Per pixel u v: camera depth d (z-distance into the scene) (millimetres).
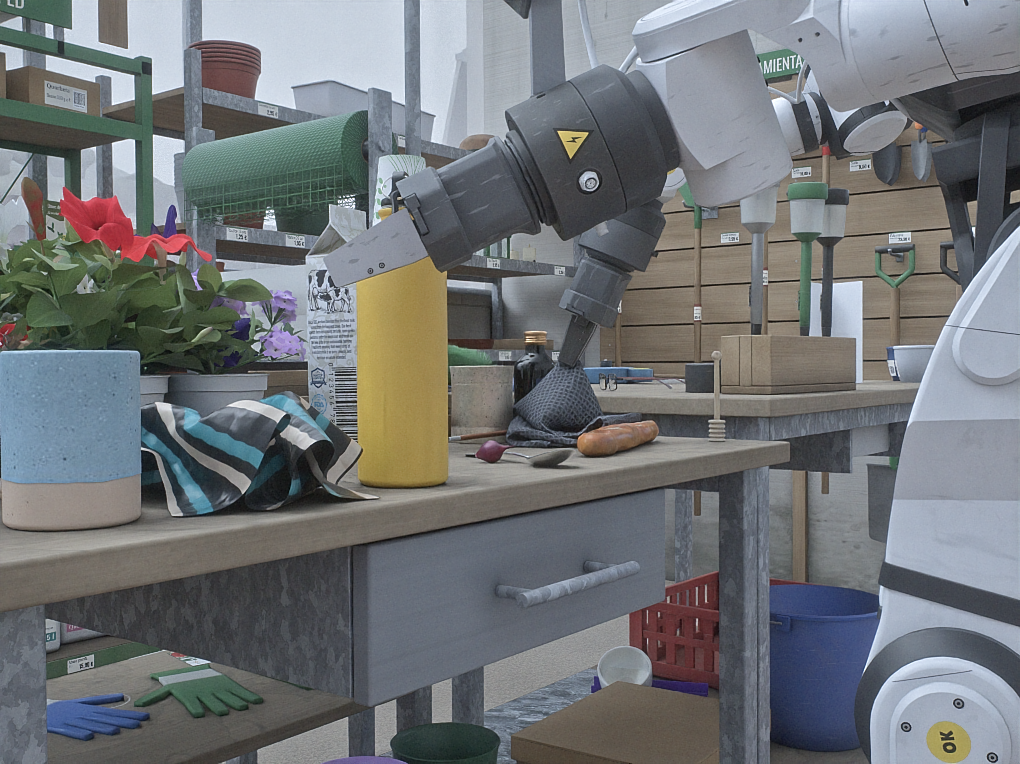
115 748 1341
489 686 2986
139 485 674
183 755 1316
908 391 1823
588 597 970
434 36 4690
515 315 4873
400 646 774
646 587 1052
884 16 562
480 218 625
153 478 792
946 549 820
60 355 629
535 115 631
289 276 1642
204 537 627
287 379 1260
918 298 3744
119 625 937
